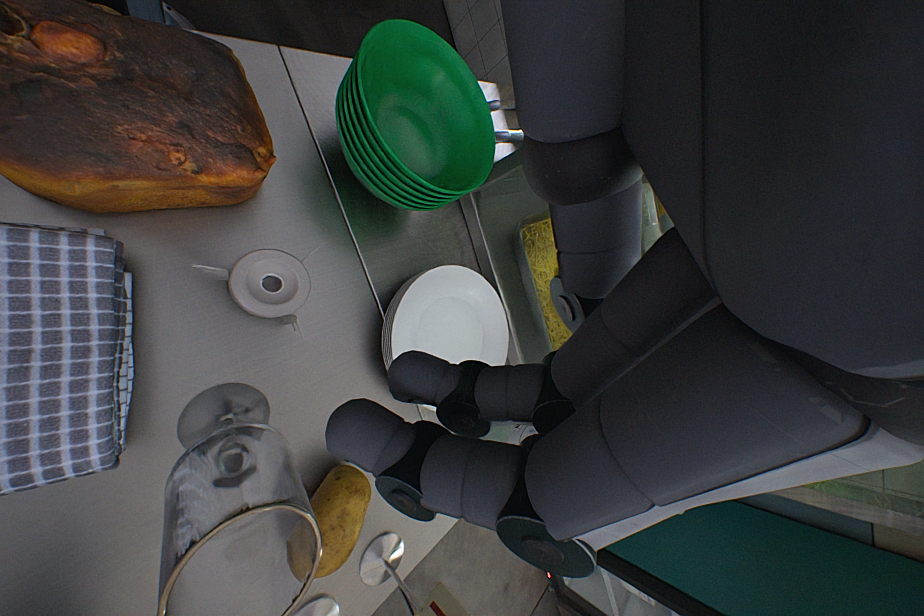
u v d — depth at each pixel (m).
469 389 0.073
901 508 0.268
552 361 0.065
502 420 0.068
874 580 1.065
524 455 0.056
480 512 0.052
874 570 1.088
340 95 0.298
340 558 0.290
